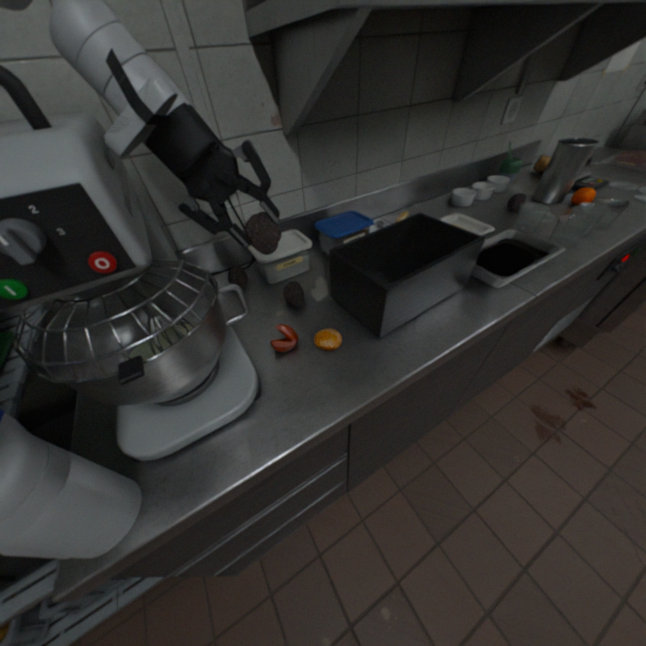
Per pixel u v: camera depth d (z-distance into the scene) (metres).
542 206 0.962
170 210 0.647
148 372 0.315
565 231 0.825
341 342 0.565
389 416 0.667
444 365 0.648
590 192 0.897
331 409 0.458
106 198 0.217
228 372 0.488
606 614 0.838
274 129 0.658
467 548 0.973
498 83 0.930
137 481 0.398
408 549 0.982
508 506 1.052
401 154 0.898
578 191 0.920
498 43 0.713
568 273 0.677
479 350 0.740
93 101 0.482
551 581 0.898
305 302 0.669
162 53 0.490
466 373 0.832
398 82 0.747
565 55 1.017
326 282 0.724
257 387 0.480
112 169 0.292
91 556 0.331
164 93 0.243
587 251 0.740
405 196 1.004
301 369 0.523
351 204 0.897
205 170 0.337
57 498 0.264
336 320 0.615
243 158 0.339
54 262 0.219
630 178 1.212
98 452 0.433
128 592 0.839
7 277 0.210
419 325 0.584
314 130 0.708
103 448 0.438
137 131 0.257
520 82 0.969
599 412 1.289
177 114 0.287
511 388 1.413
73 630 0.789
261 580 0.951
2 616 0.528
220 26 0.507
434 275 0.533
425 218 0.666
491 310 0.602
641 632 0.808
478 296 0.639
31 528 0.249
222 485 0.386
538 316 0.880
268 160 0.693
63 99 0.463
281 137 0.677
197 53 0.514
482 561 0.945
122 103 0.272
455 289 0.638
